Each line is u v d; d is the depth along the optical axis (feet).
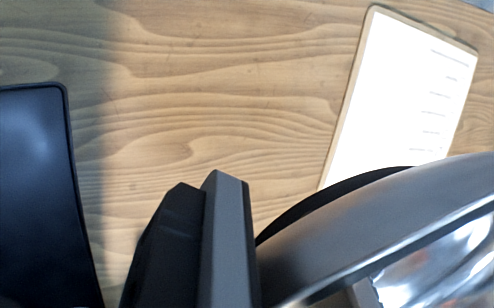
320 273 0.167
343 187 0.307
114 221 0.950
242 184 0.216
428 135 1.436
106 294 1.026
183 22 0.836
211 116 0.968
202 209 0.195
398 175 0.214
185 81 0.897
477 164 0.193
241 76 0.963
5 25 0.649
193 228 0.176
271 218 1.212
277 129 1.083
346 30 1.060
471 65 1.417
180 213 0.182
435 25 1.237
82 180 0.866
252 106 1.014
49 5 0.679
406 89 1.264
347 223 0.185
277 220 0.320
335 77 1.109
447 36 1.292
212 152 1.011
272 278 0.183
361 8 1.054
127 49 0.800
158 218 0.172
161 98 0.885
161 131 0.919
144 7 0.779
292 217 0.310
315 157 1.197
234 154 1.047
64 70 0.750
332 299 0.177
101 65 0.786
